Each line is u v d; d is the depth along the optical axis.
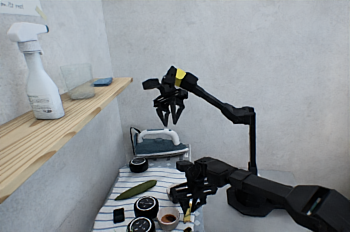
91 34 0.909
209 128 1.262
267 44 1.063
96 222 0.744
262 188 0.455
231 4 0.999
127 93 1.195
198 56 1.099
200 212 0.774
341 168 1.336
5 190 0.275
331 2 0.979
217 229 0.836
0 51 0.469
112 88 0.732
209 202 0.968
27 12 0.548
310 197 0.403
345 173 1.350
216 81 1.148
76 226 0.764
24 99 0.534
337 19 1.006
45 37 0.617
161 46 1.087
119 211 0.772
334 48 1.057
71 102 0.599
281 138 1.269
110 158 1.099
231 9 1.007
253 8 1.002
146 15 1.033
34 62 0.440
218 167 0.544
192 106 1.210
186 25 1.043
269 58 1.089
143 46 1.091
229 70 1.121
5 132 0.427
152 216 0.715
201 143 1.305
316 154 1.303
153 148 1.152
